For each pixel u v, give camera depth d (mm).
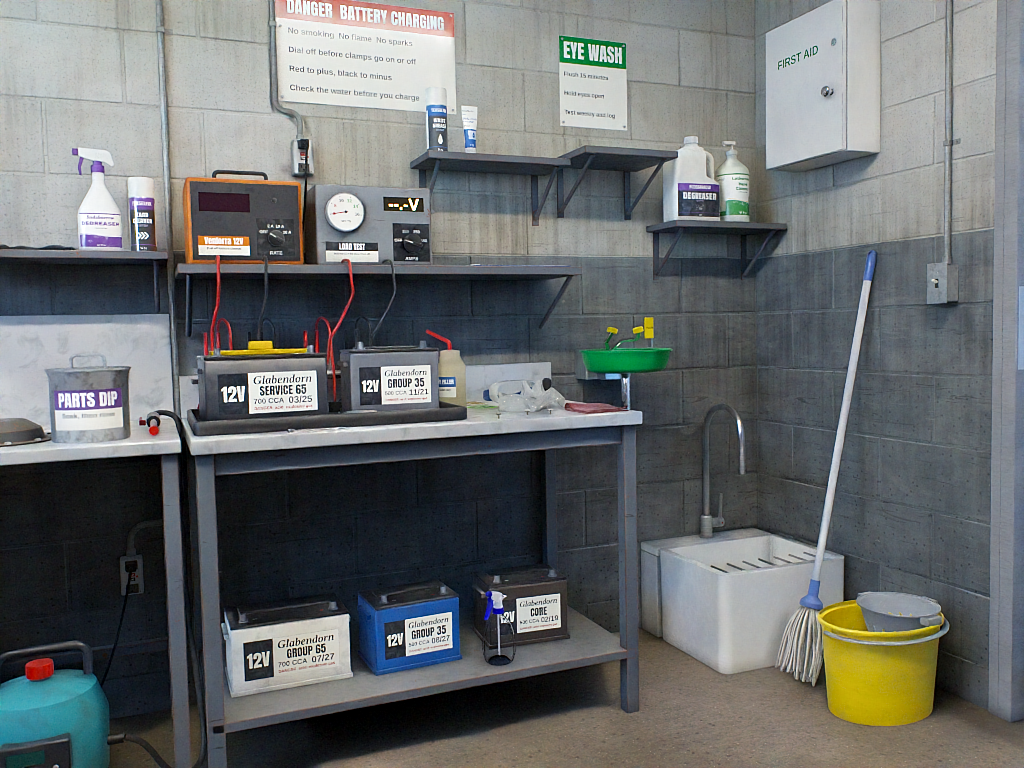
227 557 2630
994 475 2399
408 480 2834
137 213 2330
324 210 2473
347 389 2353
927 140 2571
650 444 3176
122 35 2458
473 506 2925
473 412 2515
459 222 2859
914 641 2343
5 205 2365
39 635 2446
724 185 3072
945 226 2502
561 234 3001
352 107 2708
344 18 2682
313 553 2727
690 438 3241
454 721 2467
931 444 2609
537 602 2545
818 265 3009
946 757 2205
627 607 2473
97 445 1936
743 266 3284
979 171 2415
